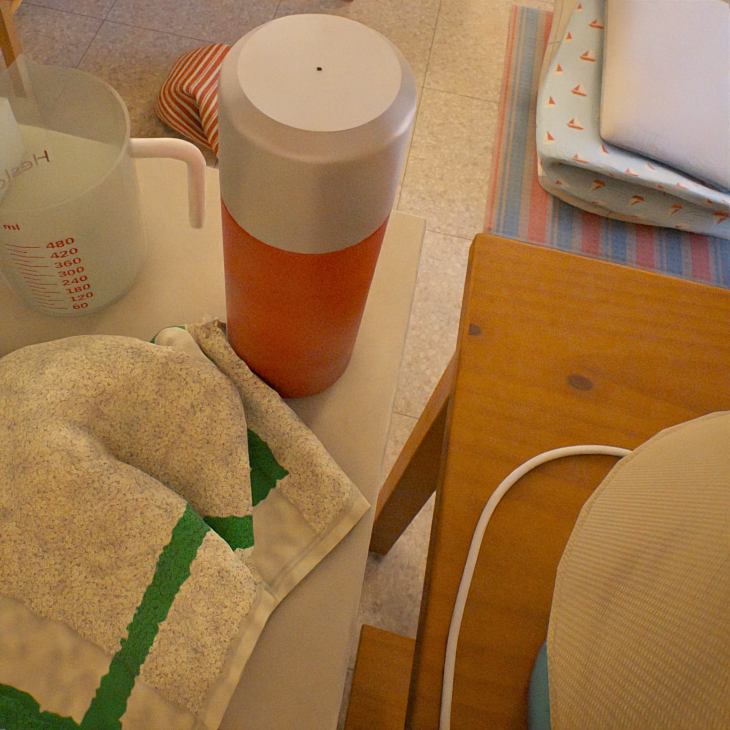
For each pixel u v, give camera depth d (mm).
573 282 558
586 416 500
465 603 433
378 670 956
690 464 255
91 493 344
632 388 512
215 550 337
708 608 205
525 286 554
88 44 1814
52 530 348
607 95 1481
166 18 1877
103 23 1858
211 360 407
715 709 192
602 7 1657
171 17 1880
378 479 393
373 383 422
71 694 330
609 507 276
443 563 445
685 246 1542
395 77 256
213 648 321
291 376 385
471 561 441
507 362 519
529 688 405
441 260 1507
